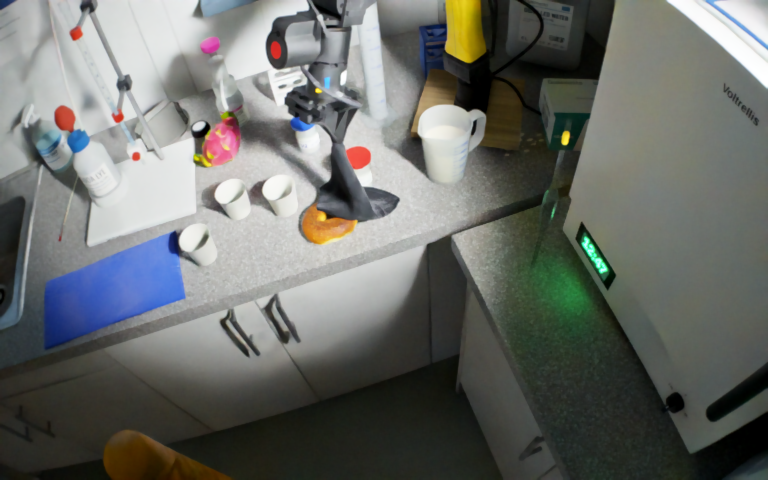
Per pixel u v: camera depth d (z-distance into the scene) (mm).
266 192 922
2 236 1111
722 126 415
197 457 1540
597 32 1290
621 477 634
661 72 477
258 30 1183
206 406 1279
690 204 503
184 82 1215
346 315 1131
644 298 651
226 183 933
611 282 751
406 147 1032
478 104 1035
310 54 644
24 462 1248
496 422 1195
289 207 927
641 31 482
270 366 1207
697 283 525
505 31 1269
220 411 1333
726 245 459
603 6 1213
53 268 915
